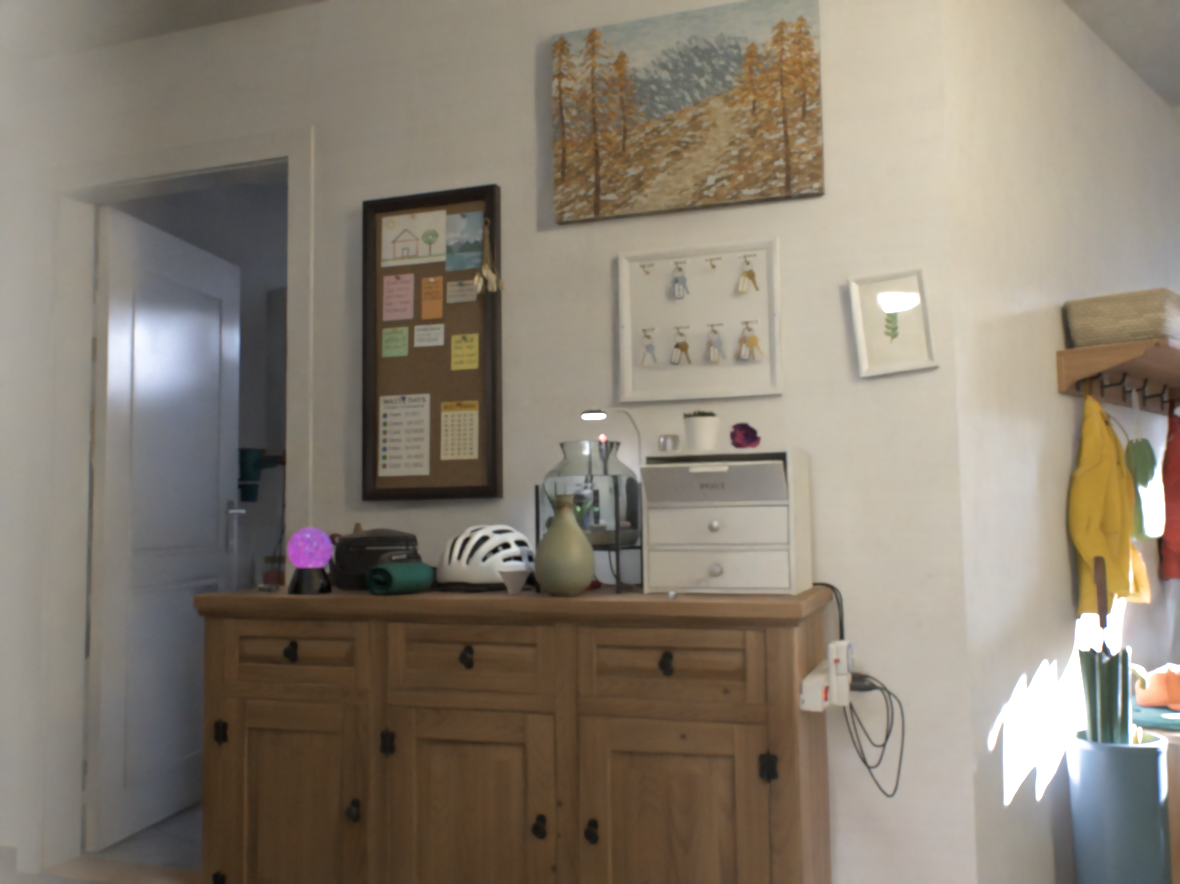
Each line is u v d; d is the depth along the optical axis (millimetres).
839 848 2374
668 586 2255
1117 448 2785
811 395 2463
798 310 2486
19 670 54
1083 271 3039
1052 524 2734
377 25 2929
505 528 2533
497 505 2710
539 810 2145
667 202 2577
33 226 56
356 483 2852
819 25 2516
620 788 2096
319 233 2946
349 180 2925
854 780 2373
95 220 4058
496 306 2713
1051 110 2927
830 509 2431
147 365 3607
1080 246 3034
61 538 3228
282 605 2365
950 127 2422
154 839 3432
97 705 3308
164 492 3687
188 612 3817
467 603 2215
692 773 2048
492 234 2729
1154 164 3660
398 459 2795
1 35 55
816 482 2445
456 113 2827
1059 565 2752
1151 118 3669
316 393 2914
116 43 3234
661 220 2614
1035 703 2575
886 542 2385
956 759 2305
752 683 2020
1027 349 2684
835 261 2465
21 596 54
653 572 2268
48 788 3146
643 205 2597
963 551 2330
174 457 3755
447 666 2242
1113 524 2756
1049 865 2576
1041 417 2725
